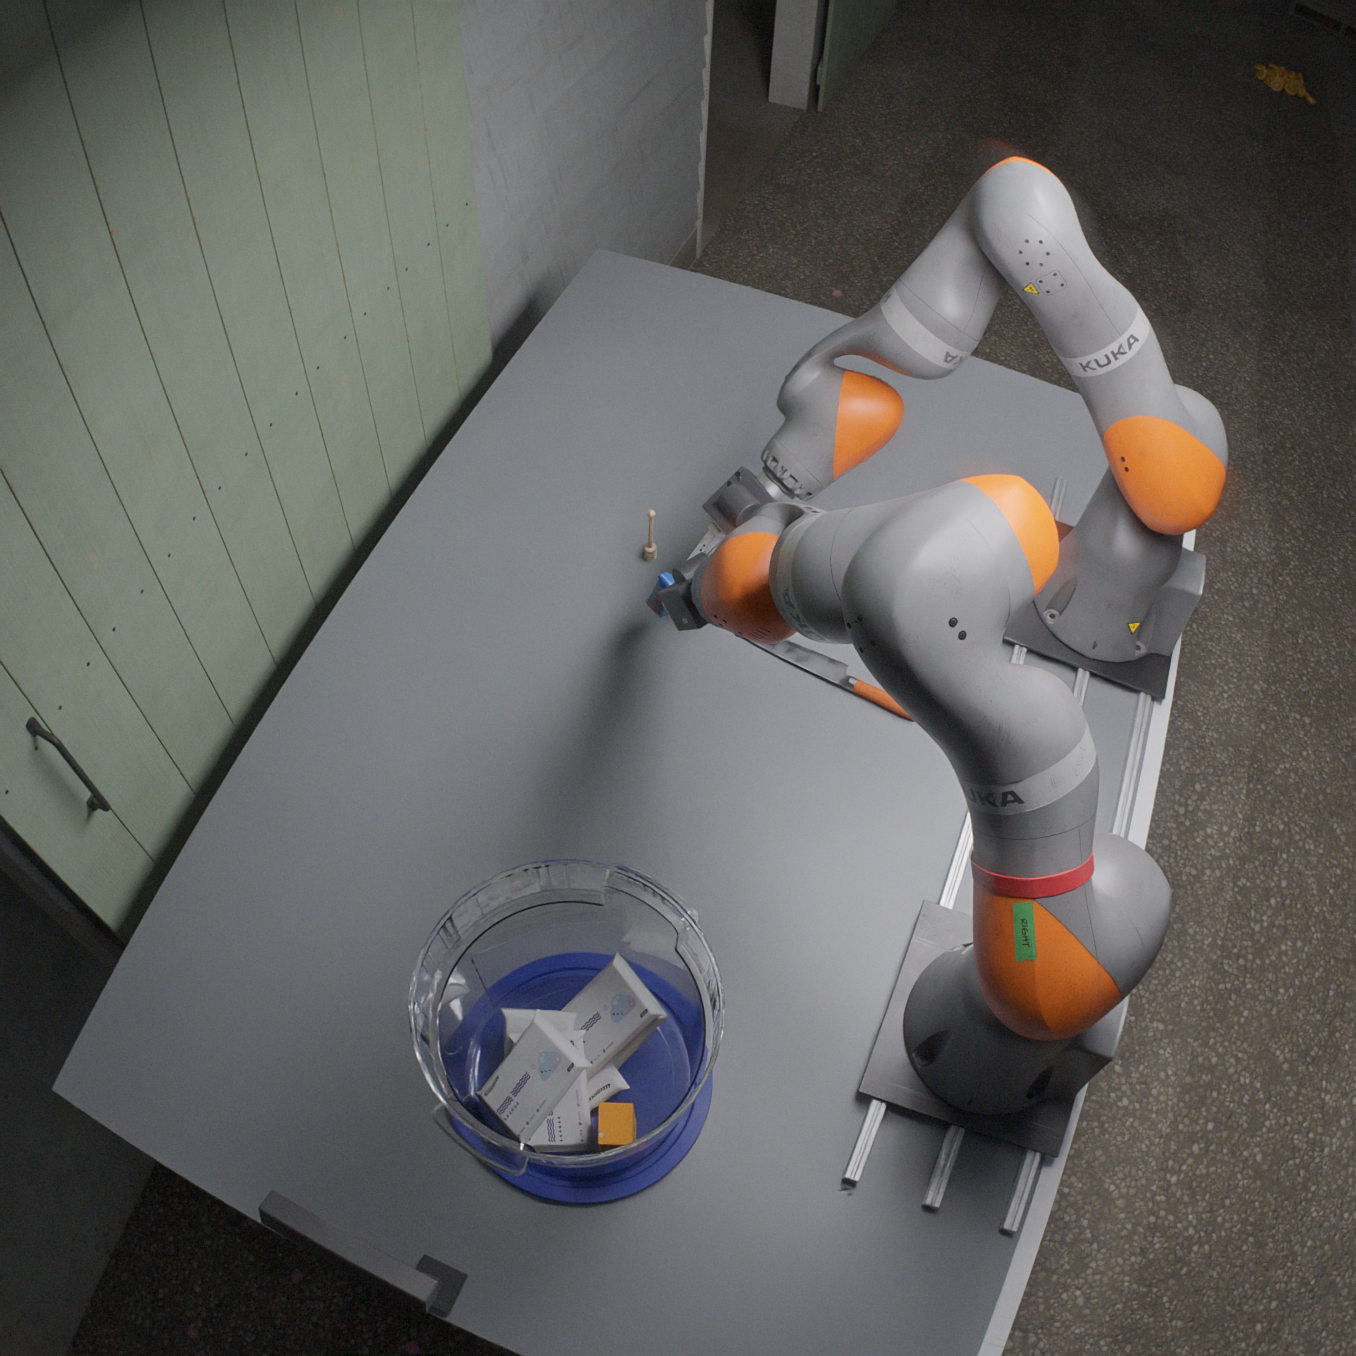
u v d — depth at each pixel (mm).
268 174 1376
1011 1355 1945
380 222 1698
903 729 1718
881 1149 1387
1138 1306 1988
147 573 1465
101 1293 1914
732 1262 1306
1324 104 4886
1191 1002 2351
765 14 4754
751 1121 1405
